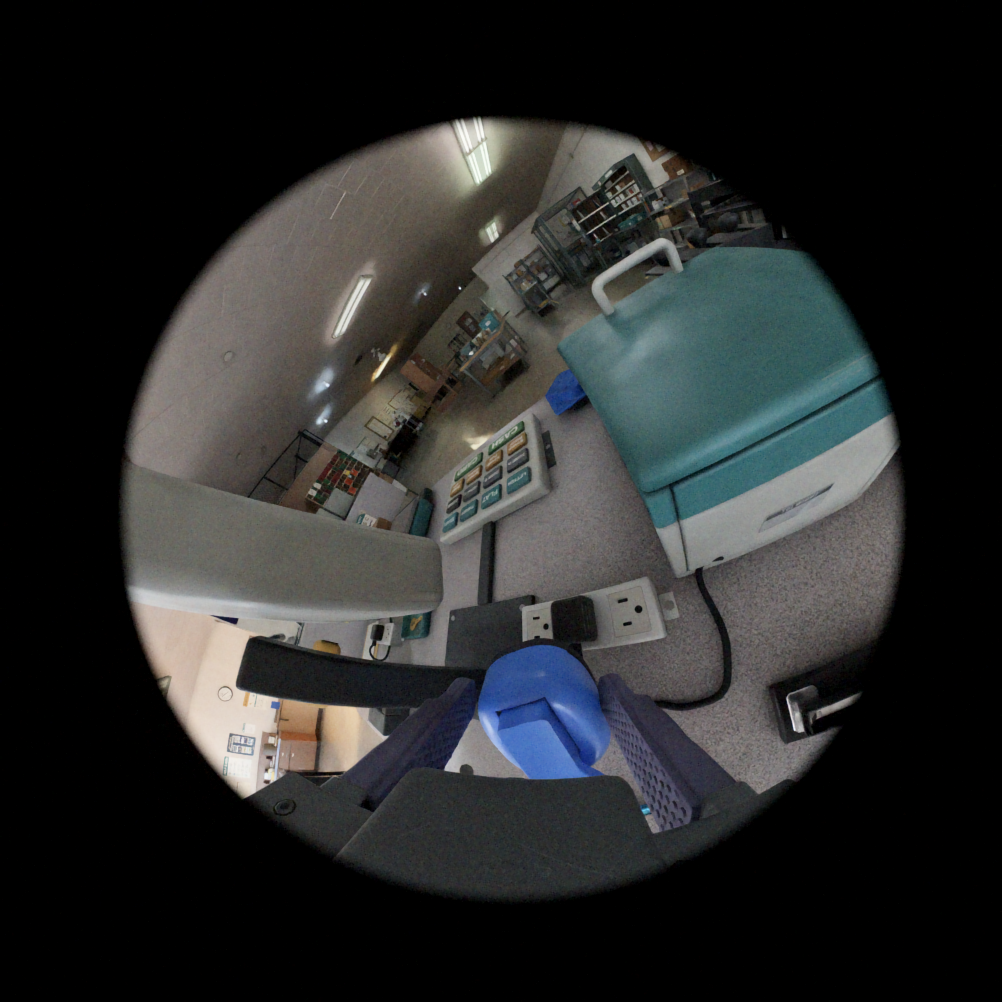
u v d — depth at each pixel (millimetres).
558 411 371
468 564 392
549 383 2548
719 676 108
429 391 6556
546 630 201
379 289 2785
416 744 52
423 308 6303
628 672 156
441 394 7832
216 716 1628
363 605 62
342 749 2034
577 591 230
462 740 218
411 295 4336
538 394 2600
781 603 99
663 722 53
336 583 57
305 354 2297
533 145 1261
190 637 1569
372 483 899
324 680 116
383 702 140
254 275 709
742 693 91
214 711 1649
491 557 347
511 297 7822
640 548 204
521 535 333
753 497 71
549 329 3856
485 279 7140
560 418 407
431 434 6418
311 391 3319
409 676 168
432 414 8891
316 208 652
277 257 763
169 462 832
